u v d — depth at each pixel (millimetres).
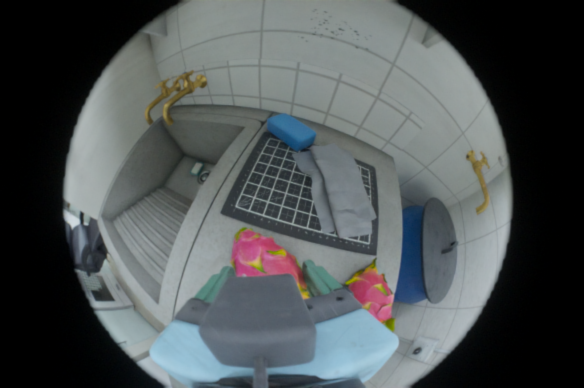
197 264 169
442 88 78
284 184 241
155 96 254
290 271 125
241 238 152
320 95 262
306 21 98
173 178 499
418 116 186
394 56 101
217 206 214
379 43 92
